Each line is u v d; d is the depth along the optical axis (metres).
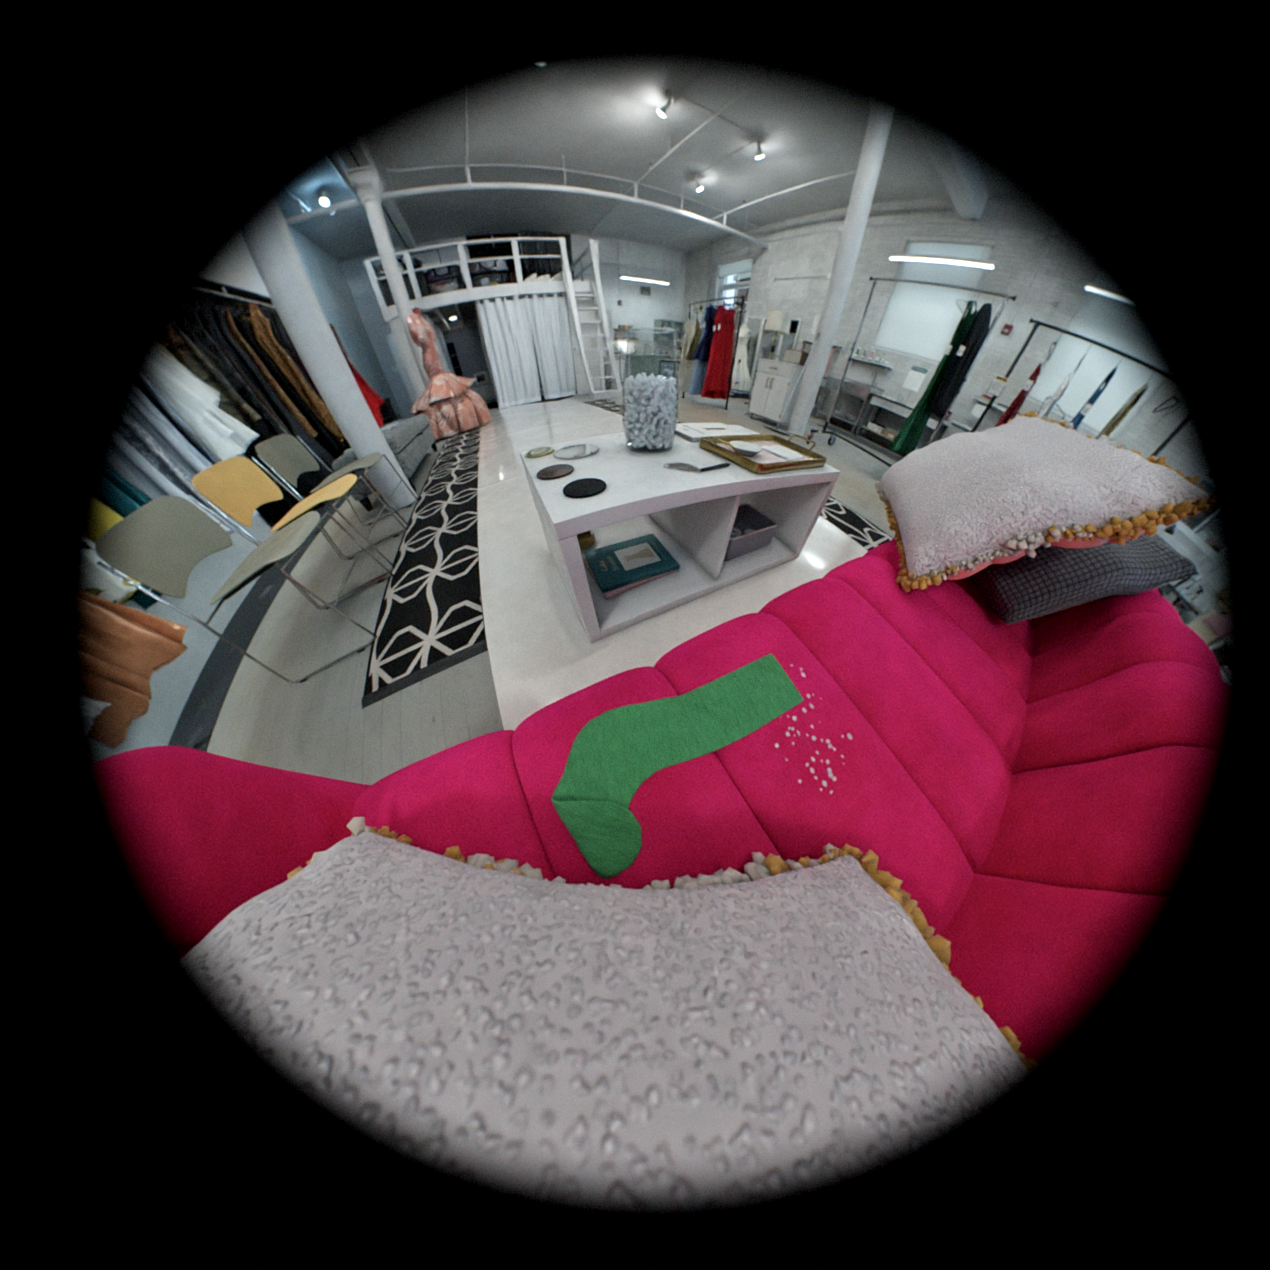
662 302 5.211
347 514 1.543
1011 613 0.332
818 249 2.256
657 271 4.417
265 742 0.474
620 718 0.284
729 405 3.918
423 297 2.022
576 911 0.110
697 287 4.693
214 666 0.597
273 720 0.527
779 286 3.275
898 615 0.402
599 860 0.197
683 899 0.133
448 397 2.457
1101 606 0.213
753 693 0.304
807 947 0.088
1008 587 0.343
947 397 1.239
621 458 0.645
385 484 1.285
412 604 0.878
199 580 0.602
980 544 0.287
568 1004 0.056
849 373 3.416
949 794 0.218
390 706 0.630
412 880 0.100
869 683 0.319
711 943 0.094
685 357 3.493
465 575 0.974
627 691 0.310
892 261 1.647
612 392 4.044
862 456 2.581
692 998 0.064
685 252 4.115
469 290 2.270
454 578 0.965
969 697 0.301
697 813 0.231
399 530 1.260
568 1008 0.055
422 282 1.868
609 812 0.224
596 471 0.586
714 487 0.553
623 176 1.496
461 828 0.204
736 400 4.569
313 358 0.559
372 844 0.122
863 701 0.310
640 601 0.836
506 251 2.240
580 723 0.282
